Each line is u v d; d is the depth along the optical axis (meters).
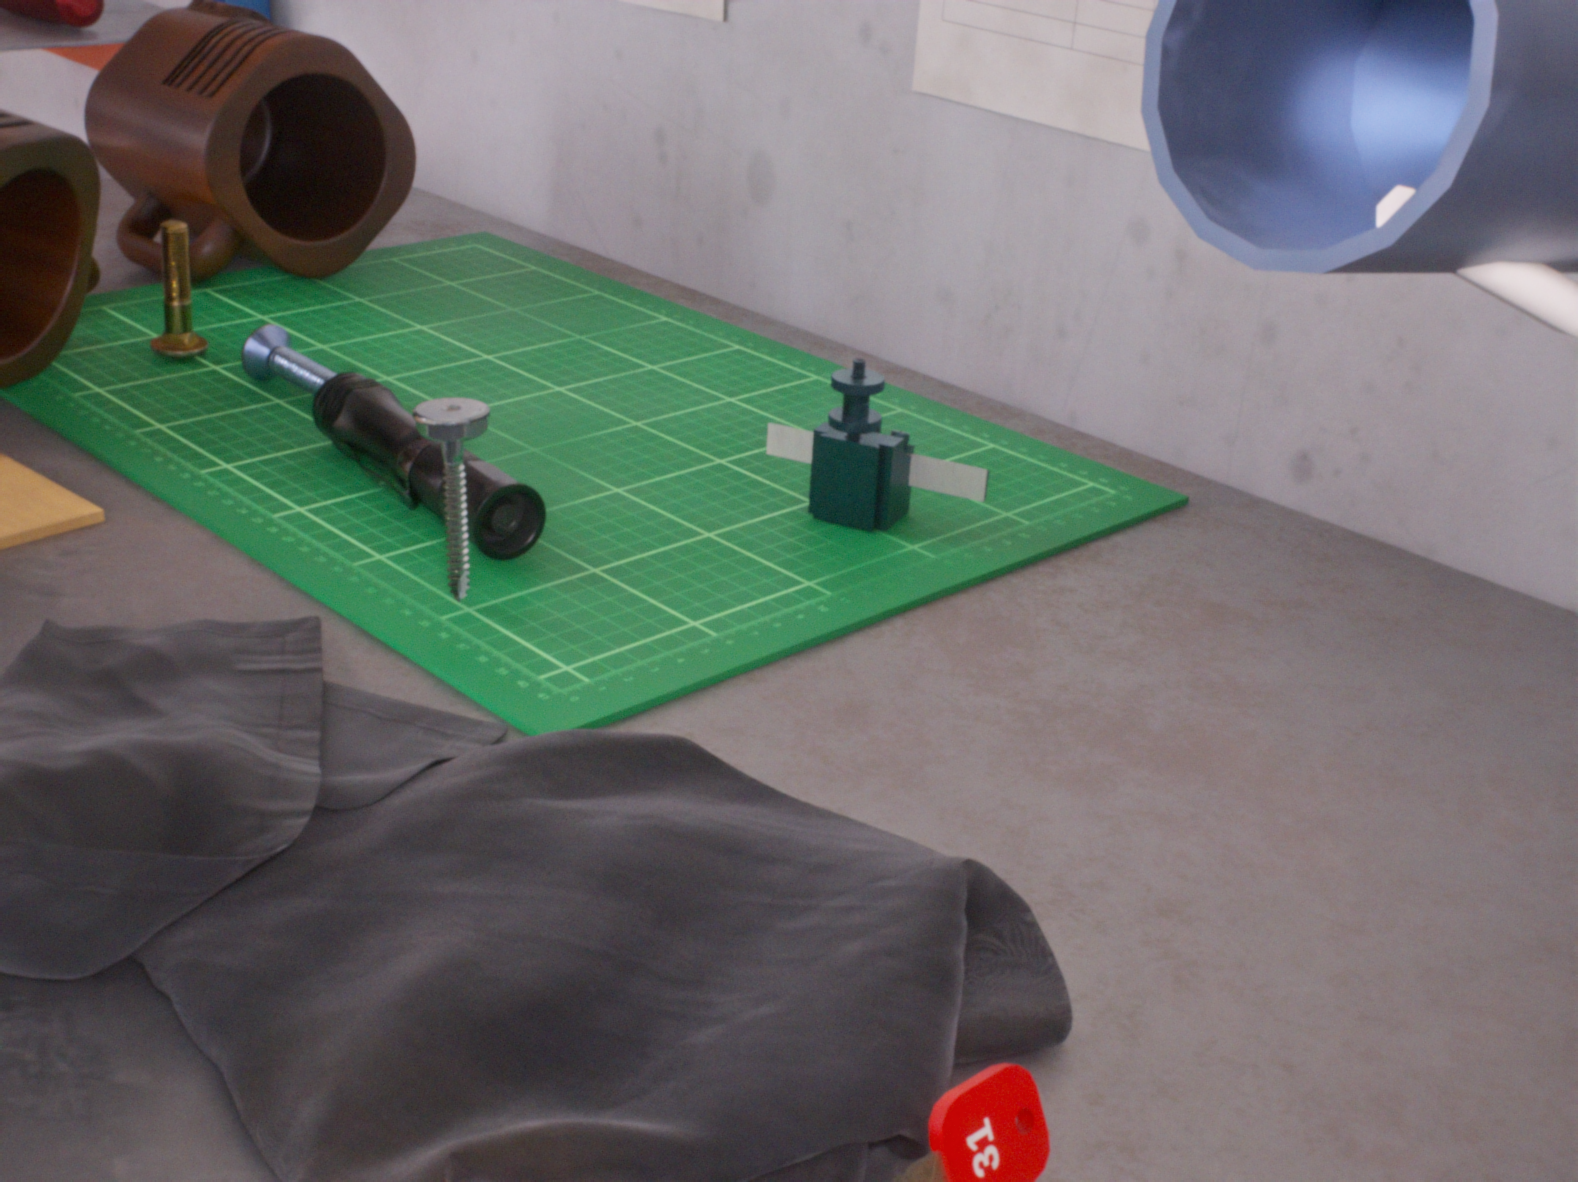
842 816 0.509
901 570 0.653
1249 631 0.632
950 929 0.433
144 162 0.902
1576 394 0.670
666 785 0.508
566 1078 0.393
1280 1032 0.440
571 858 0.460
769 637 0.601
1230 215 0.111
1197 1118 0.411
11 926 0.411
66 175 0.747
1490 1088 0.426
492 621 0.600
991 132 0.827
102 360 0.799
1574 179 0.106
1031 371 0.845
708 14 0.933
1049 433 0.793
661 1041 0.402
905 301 0.889
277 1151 0.376
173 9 0.945
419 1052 0.387
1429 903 0.492
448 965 0.410
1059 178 0.807
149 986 0.432
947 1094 0.380
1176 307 0.781
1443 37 0.119
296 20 1.207
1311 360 0.742
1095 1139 0.403
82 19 1.203
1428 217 0.101
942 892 0.443
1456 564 0.719
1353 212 0.120
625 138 1.005
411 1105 0.376
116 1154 0.383
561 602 0.615
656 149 0.989
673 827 0.474
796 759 0.539
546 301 0.910
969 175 0.842
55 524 0.646
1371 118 0.123
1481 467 0.702
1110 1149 0.401
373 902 0.445
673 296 0.940
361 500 0.681
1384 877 0.502
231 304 0.878
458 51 1.092
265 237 0.890
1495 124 0.098
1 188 0.771
